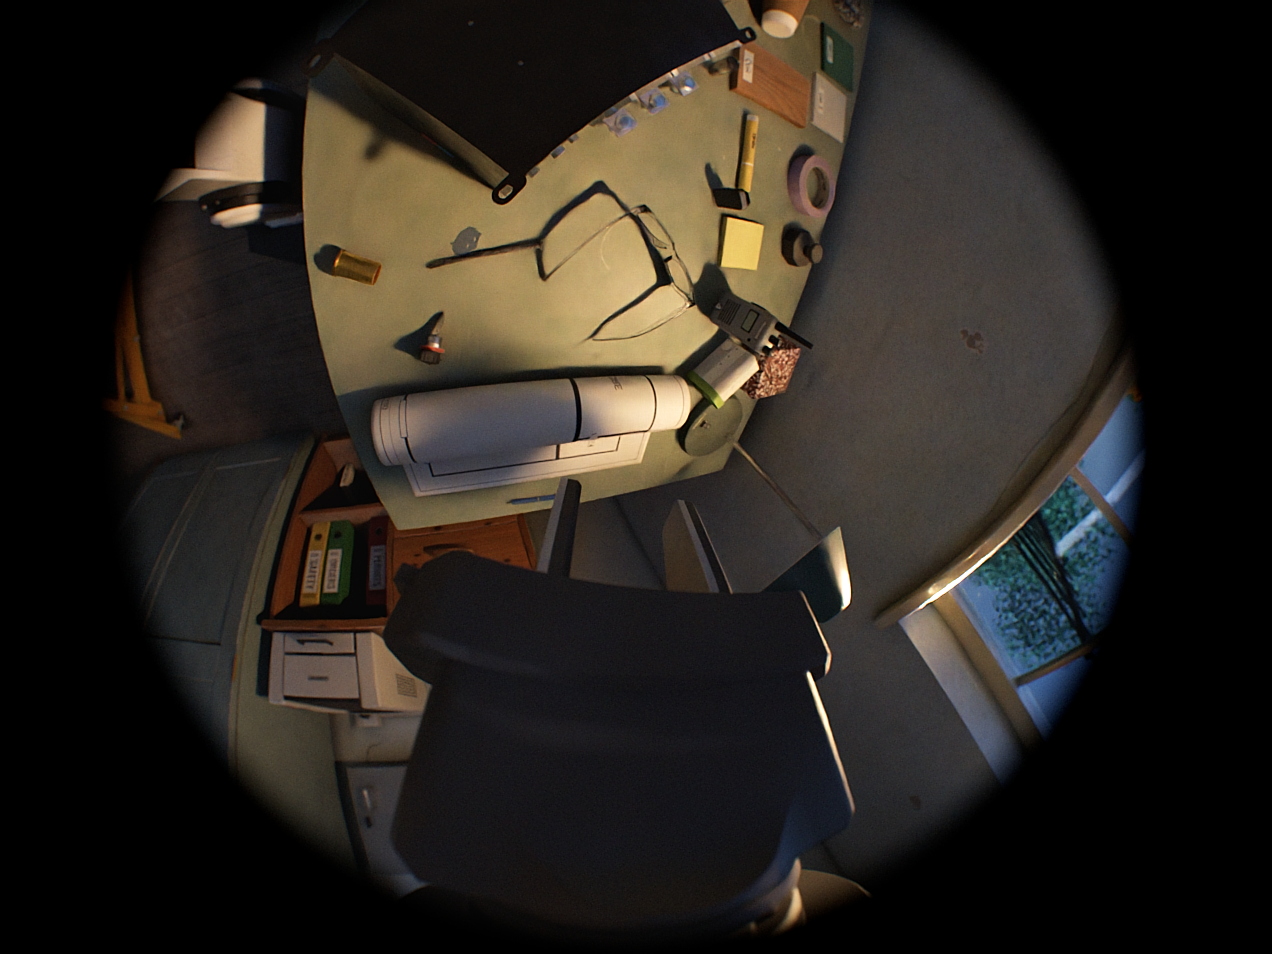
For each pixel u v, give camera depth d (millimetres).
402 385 300
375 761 335
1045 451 127
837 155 279
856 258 374
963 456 258
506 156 125
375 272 192
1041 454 133
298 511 586
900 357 349
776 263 407
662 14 67
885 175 252
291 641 308
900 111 156
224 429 522
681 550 107
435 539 718
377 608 583
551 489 537
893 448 382
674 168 258
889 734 259
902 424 363
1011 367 169
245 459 548
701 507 919
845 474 481
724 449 701
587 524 1373
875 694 332
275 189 114
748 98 196
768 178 295
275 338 545
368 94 71
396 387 298
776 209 335
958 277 215
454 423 298
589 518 1403
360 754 328
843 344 451
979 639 226
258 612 304
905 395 351
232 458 515
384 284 220
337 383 249
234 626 210
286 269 452
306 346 644
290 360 626
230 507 406
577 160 221
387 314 241
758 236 351
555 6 51
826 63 142
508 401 326
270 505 499
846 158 299
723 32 81
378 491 369
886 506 396
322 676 298
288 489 607
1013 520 159
